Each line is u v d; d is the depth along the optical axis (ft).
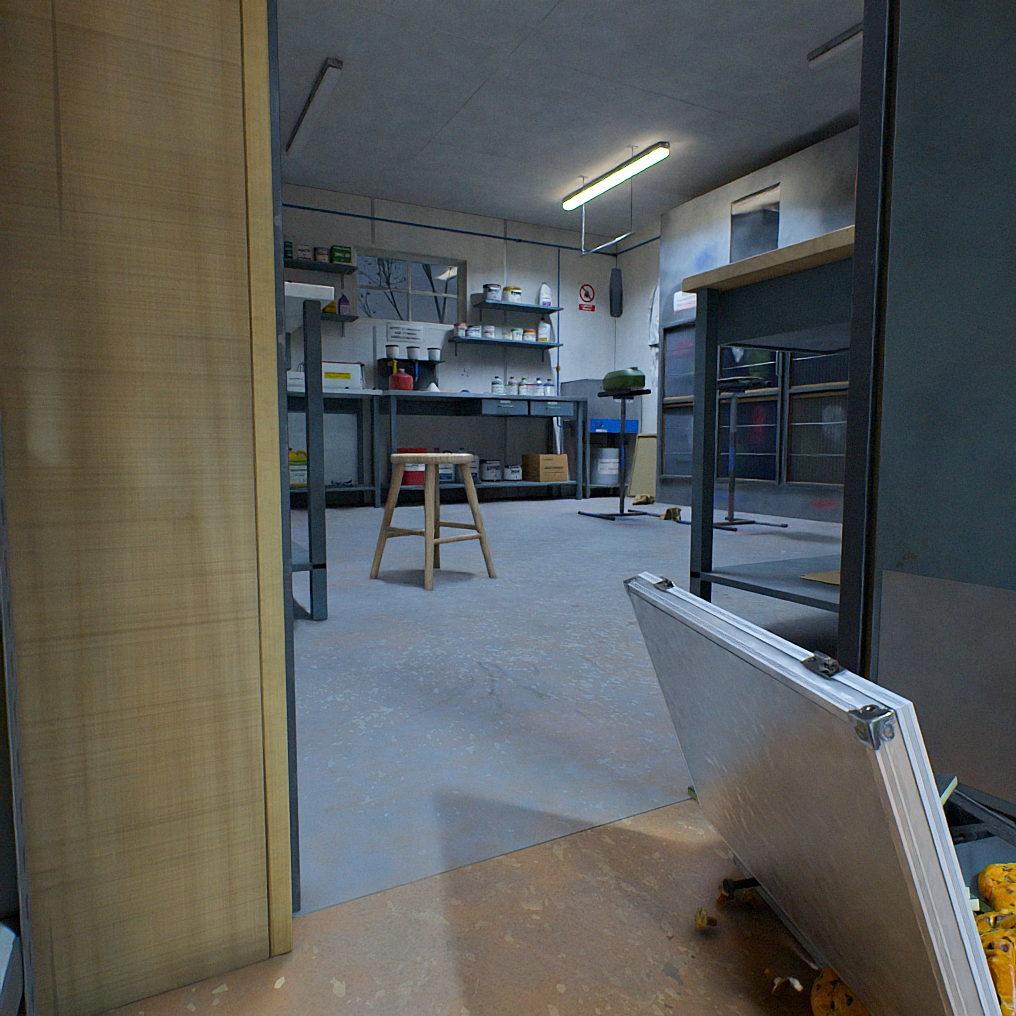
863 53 3.465
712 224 16.992
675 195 18.561
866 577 3.599
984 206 2.889
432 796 3.143
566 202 18.707
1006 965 1.468
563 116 14.105
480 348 20.486
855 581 3.618
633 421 21.268
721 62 12.116
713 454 5.773
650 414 21.196
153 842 1.970
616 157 16.113
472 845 2.758
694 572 5.869
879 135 3.407
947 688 3.096
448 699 4.343
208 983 2.050
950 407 3.038
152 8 1.817
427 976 2.077
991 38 2.840
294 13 10.743
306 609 6.727
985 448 2.925
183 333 1.907
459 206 19.416
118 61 1.791
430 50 11.749
